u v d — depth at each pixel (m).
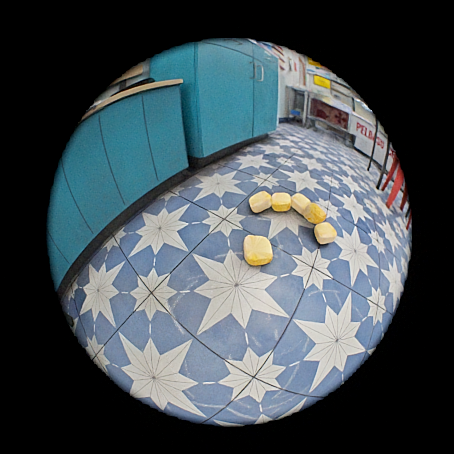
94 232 0.357
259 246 0.367
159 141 0.442
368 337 0.186
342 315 0.260
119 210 0.426
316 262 0.371
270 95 0.777
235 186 0.609
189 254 0.401
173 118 0.432
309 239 0.424
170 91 0.346
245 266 0.375
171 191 0.604
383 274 0.301
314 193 0.590
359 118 1.181
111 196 0.377
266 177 0.662
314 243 0.414
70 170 0.197
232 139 0.719
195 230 0.456
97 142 0.246
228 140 0.698
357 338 0.202
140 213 0.520
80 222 0.294
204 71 0.349
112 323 0.250
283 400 0.147
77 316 0.219
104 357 0.172
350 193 0.621
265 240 0.380
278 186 0.613
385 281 0.281
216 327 0.278
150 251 0.405
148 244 0.422
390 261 0.325
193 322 0.284
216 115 0.546
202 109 0.472
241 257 0.392
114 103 0.214
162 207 0.535
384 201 0.623
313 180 0.670
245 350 0.243
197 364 0.221
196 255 0.398
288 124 2.034
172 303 0.310
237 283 0.346
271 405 0.142
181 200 0.557
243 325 0.280
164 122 0.413
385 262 0.329
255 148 0.944
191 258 0.392
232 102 0.569
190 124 0.538
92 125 0.195
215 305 0.311
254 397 0.165
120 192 0.404
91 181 0.288
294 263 0.374
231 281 0.349
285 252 0.399
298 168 0.752
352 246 0.396
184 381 0.189
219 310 0.304
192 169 0.732
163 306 0.304
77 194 0.255
